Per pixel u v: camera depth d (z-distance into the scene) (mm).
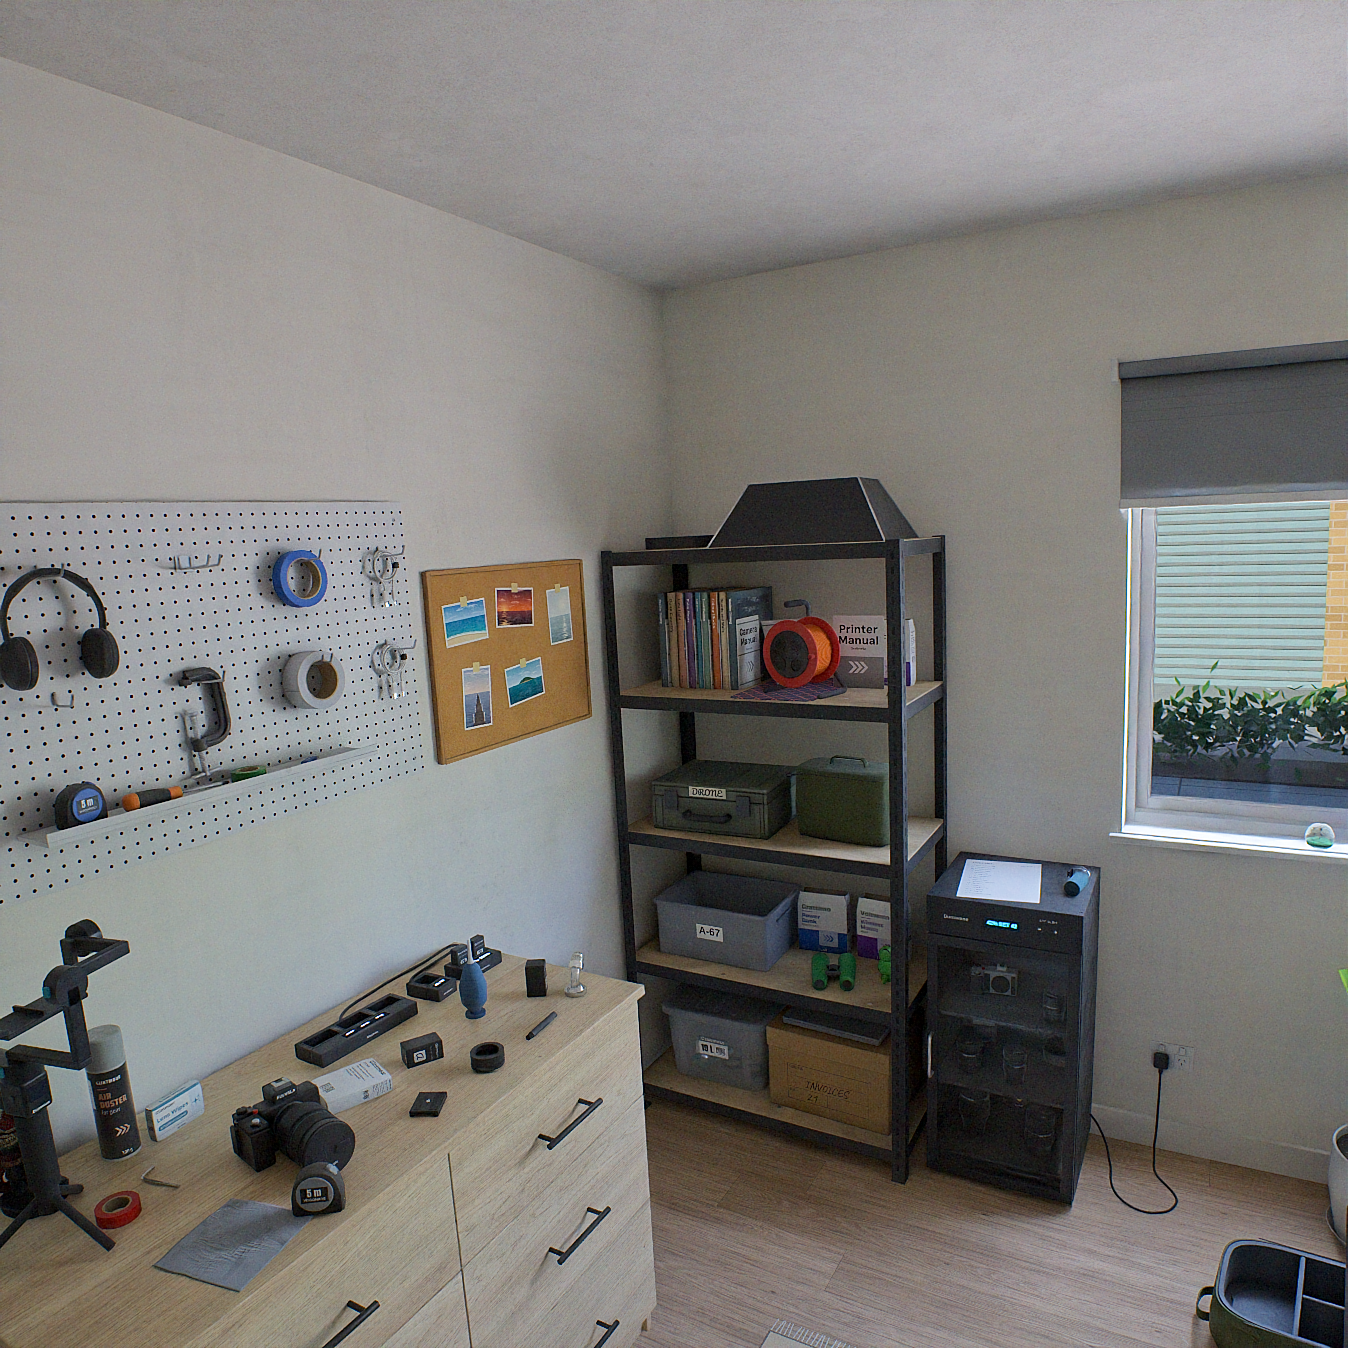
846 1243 2417
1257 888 2489
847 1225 2482
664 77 1616
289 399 1873
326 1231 1319
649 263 2753
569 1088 1833
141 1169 1465
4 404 1417
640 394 3000
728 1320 2187
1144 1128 2715
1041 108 1791
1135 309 2424
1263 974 2511
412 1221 1471
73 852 1511
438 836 2283
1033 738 2725
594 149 1911
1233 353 2285
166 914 1681
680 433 3136
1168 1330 2067
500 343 2416
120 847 1581
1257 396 2306
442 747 2261
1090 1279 2237
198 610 1695
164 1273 1240
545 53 1510
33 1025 1258
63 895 1521
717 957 2920
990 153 2014
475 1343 1607
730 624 2798
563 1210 1826
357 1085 1642
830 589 2963
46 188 1450
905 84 1677
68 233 1485
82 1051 1227
